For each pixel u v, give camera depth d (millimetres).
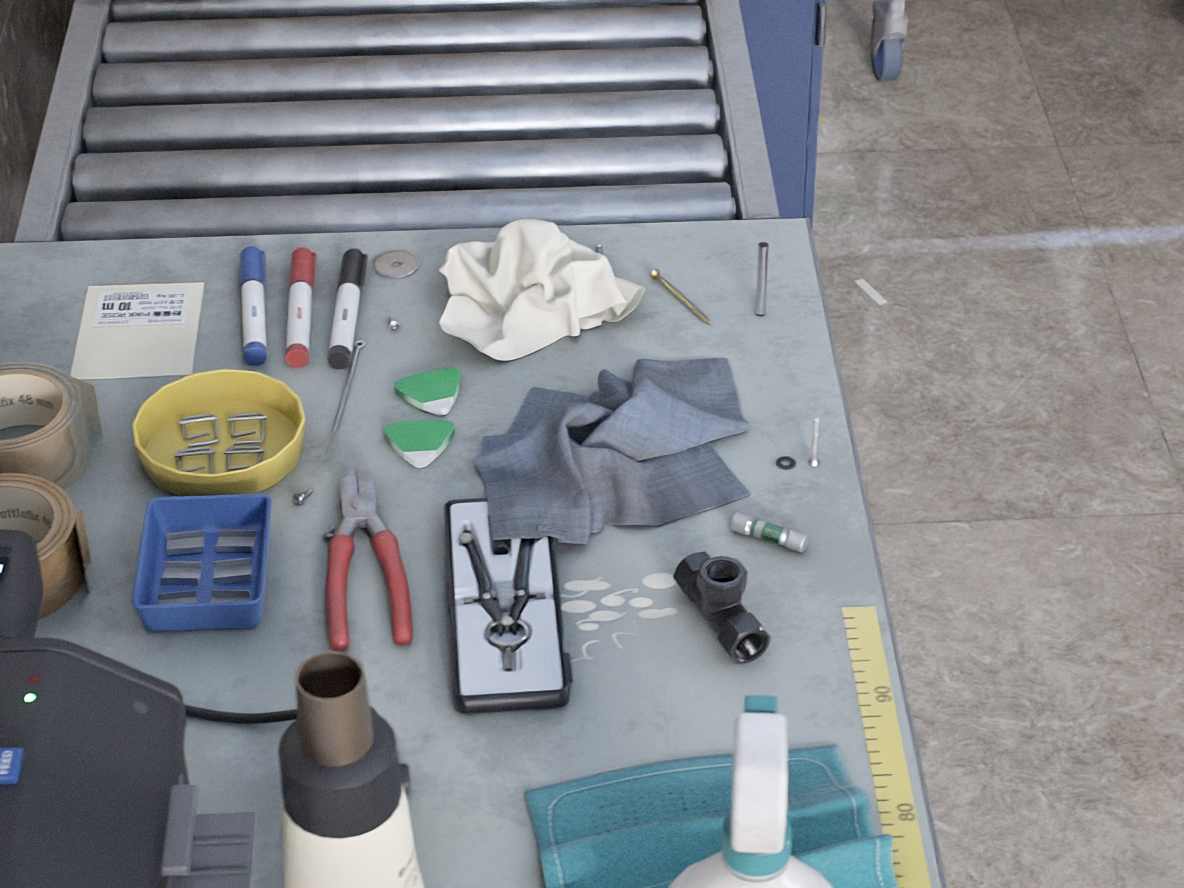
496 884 1394
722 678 1524
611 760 1469
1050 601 2670
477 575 1578
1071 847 2392
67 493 1669
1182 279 3148
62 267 1882
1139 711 2537
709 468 1683
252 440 1703
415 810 1439
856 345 3041
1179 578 2698
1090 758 2485
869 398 2956
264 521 1631
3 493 1605
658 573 1601
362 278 1846
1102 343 3041
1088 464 2855
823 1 2612
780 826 1111
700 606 1555
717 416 1704
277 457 1655
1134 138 3418
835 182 3334
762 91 2664
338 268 1878
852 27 3670
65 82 2113
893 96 3511
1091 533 2759
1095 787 2454
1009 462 2859
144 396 1754
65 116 2069
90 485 1676
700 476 1677
